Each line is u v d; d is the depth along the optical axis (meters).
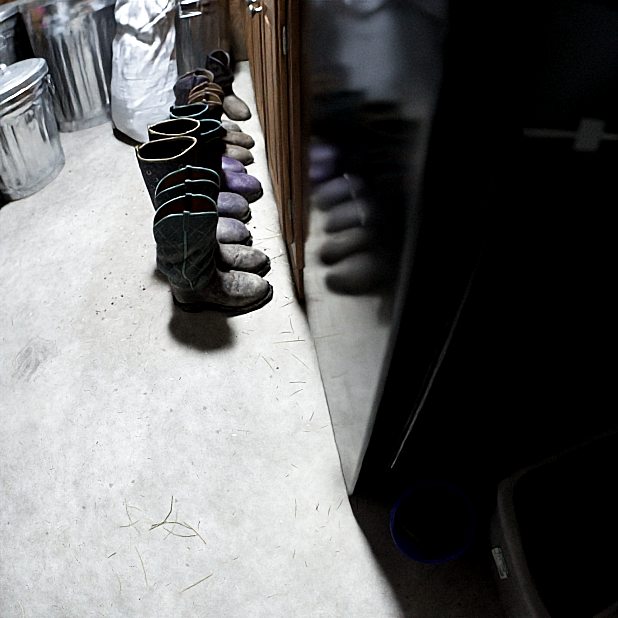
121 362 0.947
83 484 0.753
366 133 0.349
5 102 1.093
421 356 0.400
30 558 0.627
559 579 0.617
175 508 0.740
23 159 1.278
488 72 0.202
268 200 1.314
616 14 0.173
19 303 1.052
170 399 0.892
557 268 0.342
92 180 1.416
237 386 0.918
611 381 0.614
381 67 0.284
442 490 0.715
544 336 0.428
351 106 0.379
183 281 0.950
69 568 0.631
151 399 0.890
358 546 0.703
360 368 0.503
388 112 0.289
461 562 0.671
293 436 0.847
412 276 0.315
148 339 0.990
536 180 0.265
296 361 0.959
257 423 0.864
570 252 0.330
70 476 0.760
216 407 0.884
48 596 0.581
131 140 1.586
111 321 1.021
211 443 0.832
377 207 0.353
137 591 0.623
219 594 0.636
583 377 0.556
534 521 0.705
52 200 1.352
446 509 0.736
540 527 0.695
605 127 0.237
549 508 0.719
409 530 0.689
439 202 0.267
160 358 0.957
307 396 0.905
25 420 0.831
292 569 0.674
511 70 0.203
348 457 0.673
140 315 1.034
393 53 0.256
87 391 0.893
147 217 1.271
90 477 0.764
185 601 0.621
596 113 0.228
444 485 0.702
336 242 0.544
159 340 0.989
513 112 0.232
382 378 0.420
